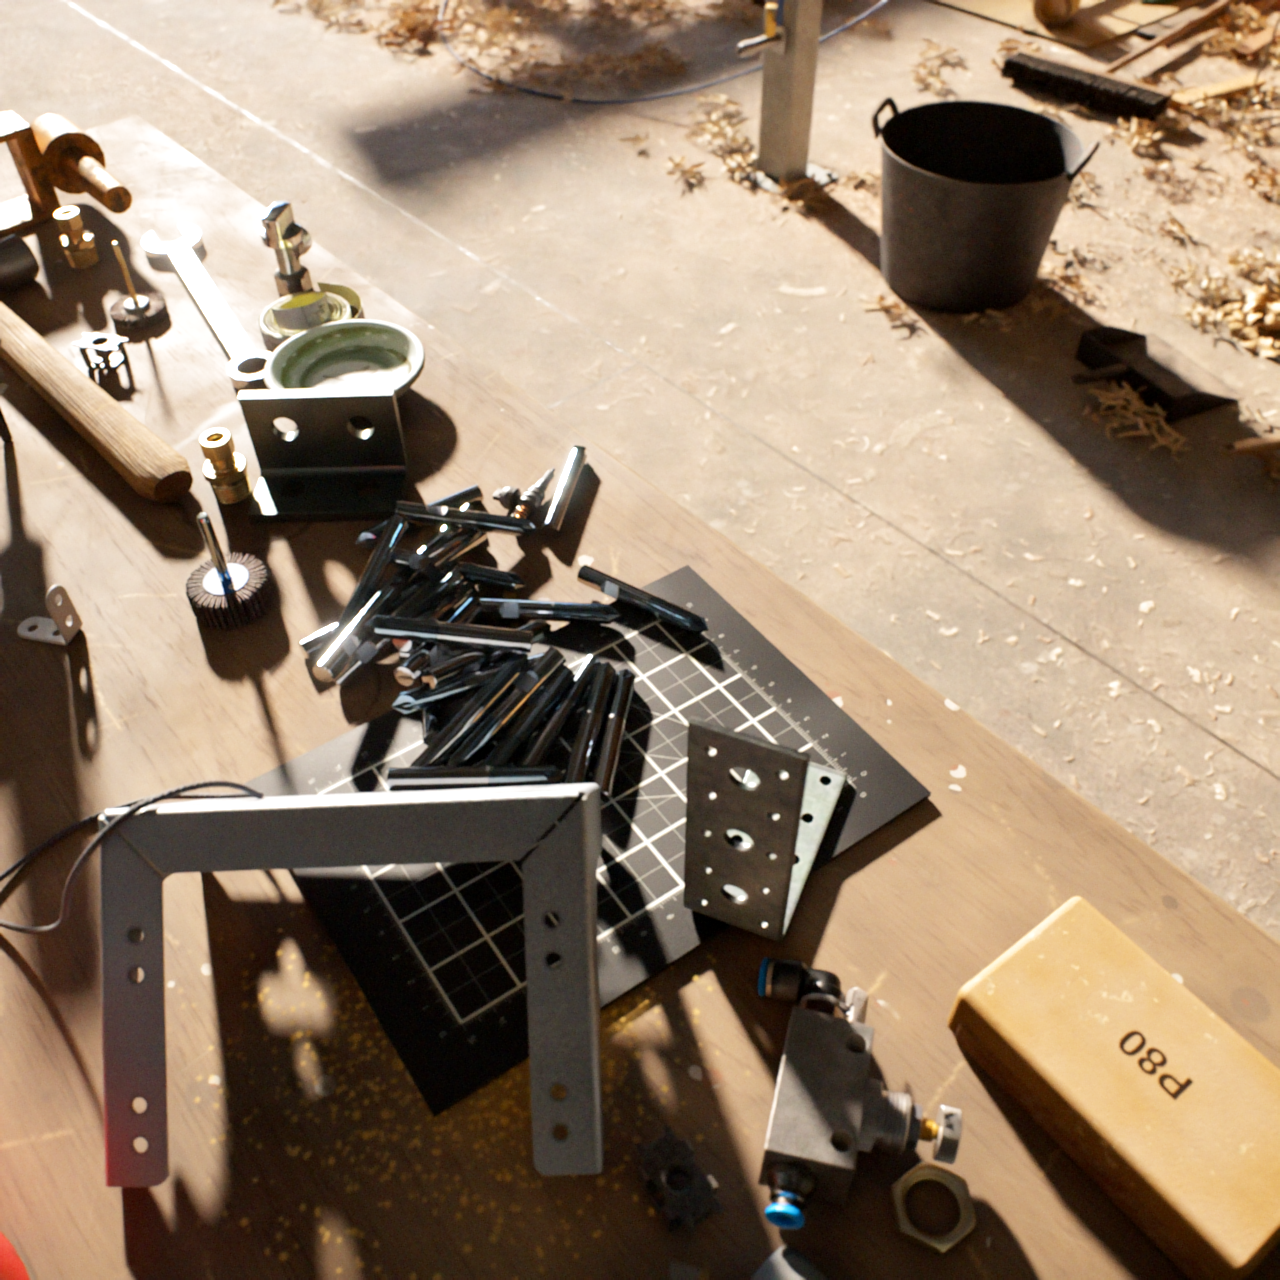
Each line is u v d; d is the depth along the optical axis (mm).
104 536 623
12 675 554
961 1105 406
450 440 676
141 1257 374
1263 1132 368
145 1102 410
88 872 477
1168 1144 366
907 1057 419
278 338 730
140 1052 384
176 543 618
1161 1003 399
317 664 517
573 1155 379
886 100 2310
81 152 855
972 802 495
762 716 525
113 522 631
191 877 475
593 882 407
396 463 644
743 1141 399
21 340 718
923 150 2435
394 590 563
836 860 477
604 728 511
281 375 698
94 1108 409
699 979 441
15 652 564
